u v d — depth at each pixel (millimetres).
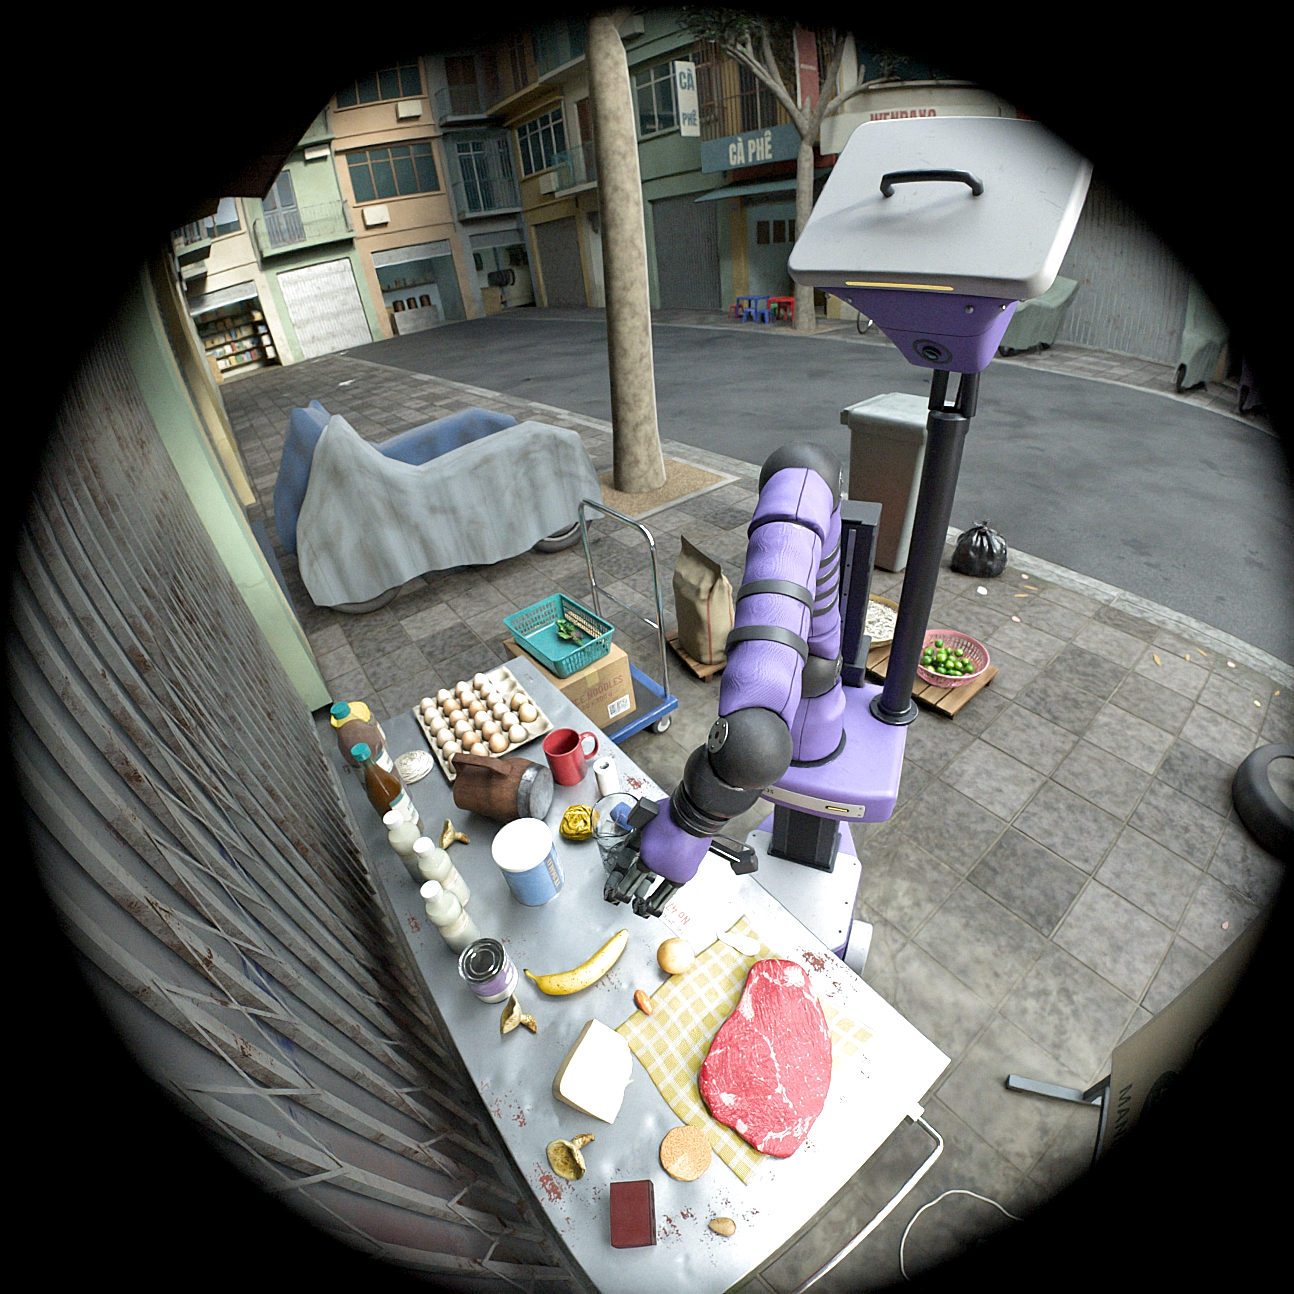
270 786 1252
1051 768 2051
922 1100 1292
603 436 5870
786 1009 823
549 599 2274
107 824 521
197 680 1059
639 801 568
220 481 2243
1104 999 1401
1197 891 1584
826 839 1493
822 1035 789
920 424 2634
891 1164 1190
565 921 990
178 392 1906
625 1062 791
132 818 541
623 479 4519
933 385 744
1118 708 2248
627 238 3483
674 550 3705
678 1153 692
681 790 543
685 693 2589
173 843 664
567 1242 622
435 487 3132
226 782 983
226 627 1675
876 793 946
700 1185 668
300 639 2704
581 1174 674
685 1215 641
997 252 486
